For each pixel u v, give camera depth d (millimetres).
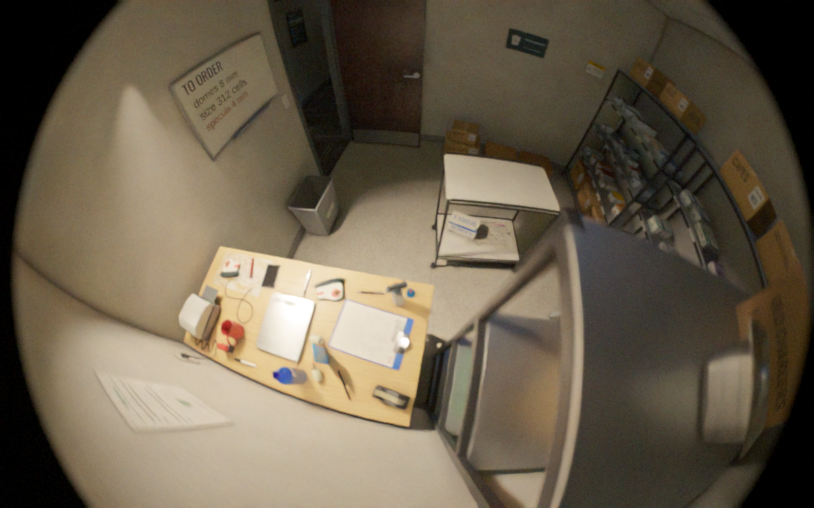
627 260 209
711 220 772
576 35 1157
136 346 424
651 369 155
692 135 675
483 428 465
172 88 489
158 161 610
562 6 930
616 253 212
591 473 120
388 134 2715
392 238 2238
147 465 92
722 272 600
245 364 892
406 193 2483
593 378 158
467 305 1973
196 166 865
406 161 2715
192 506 89
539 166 1493
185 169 797
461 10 1299
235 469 213
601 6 716
